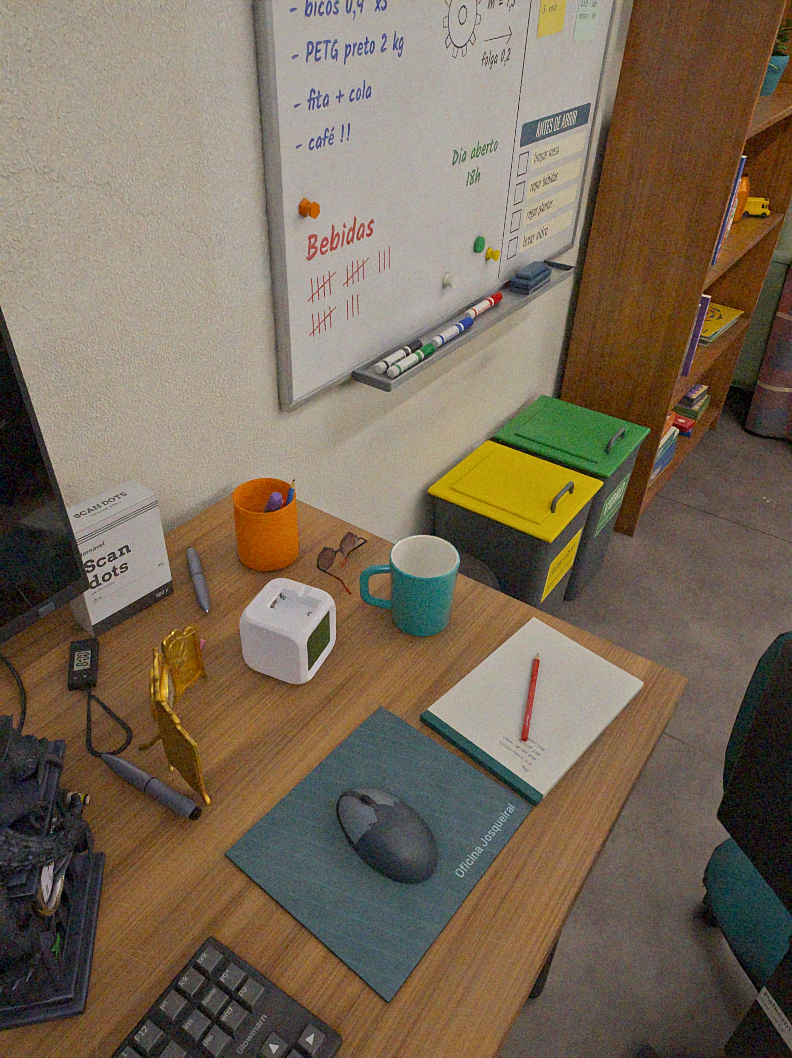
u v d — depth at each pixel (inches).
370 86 43.71
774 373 105.68
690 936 55.45
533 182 64.13
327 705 33.42
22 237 31.22
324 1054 22.77
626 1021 51.04
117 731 32.03
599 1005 51.71
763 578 86.78
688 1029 50.85
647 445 85.08
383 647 36.23
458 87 50.66
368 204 47.33
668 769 66.34
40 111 30.08
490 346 70.55
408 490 67.53
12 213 30.57
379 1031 23.73
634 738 32.60
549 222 69.49
